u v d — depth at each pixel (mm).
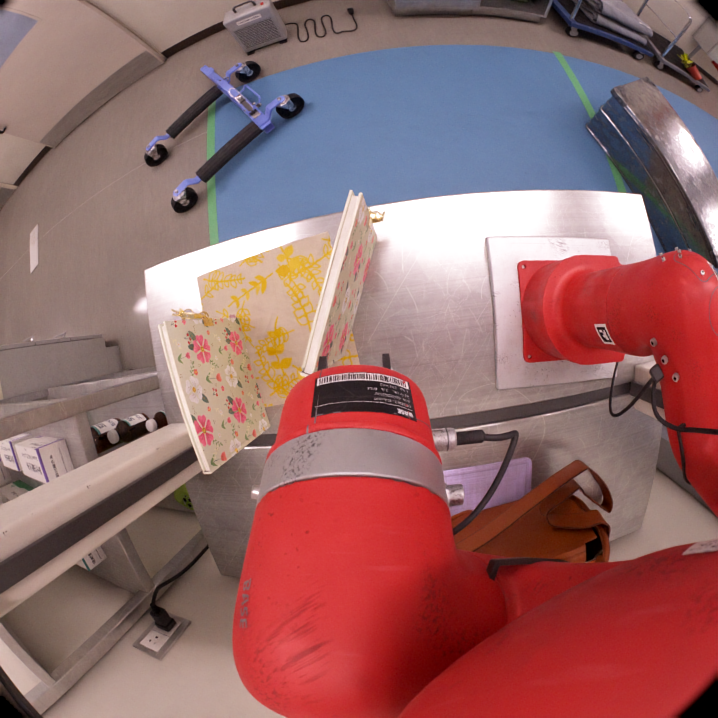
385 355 196
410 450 114
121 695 164
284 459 115
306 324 450
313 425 121
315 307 445
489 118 1062
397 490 98
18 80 530
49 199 1516
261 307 458
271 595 72
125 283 1414
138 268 1391
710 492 99
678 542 295
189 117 1164
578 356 314
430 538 89
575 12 635
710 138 711
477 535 330
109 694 152
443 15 1000
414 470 108
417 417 147
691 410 131
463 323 417
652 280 151
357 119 1154
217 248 461
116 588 447
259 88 1199
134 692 185
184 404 312
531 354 389
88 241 1448
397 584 72
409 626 63
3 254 1717
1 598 73
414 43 1059
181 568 544
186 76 1253
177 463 399
